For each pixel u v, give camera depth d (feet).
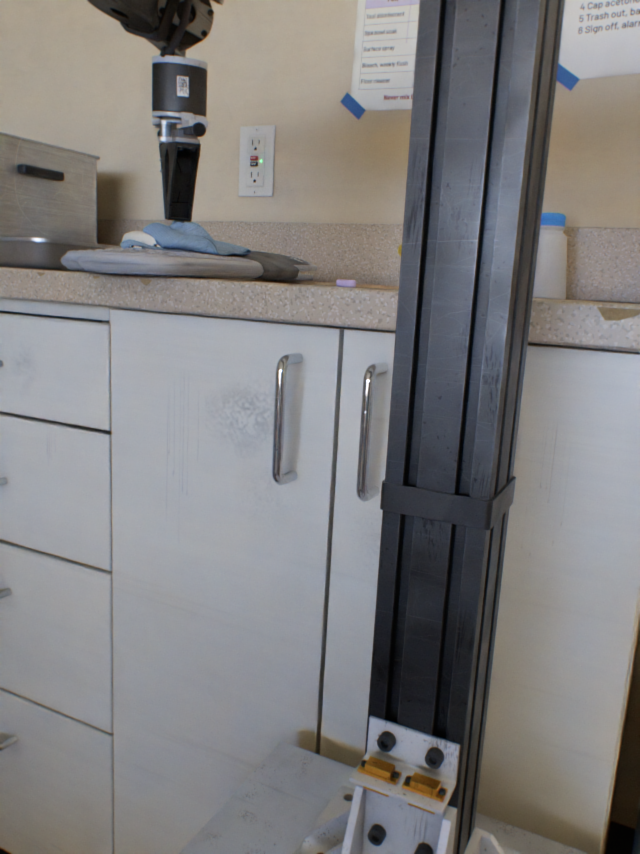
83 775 2.894
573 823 1.981
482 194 1.171
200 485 2.379
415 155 1.208
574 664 1.910
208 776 2.569
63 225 3.887
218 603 2.423
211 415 2.314
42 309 2.664
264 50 3.898
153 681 2.617
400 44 3.564
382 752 1.416
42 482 2.733
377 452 2.071
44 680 2.910
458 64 1.155
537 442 1.862
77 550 2.706
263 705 2.405
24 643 2.929
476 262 1.195
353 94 3.711
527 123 1.123
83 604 2.738
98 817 2.893
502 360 1.199
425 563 1.319
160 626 2.559
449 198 1.195
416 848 1.387
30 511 2.789
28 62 4.649
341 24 3.684
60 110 4.593
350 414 2.091
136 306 2.277
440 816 1.367
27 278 2.470
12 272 2.497
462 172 1.179
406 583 1.375
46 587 2.816
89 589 2.710
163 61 2.334
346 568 2.178
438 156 1.221
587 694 1.907
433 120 1.209
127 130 4.385
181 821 2.666
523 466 1.888
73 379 2.578
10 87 4.751
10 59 4.713
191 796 2.623
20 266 2.805
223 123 4.081
